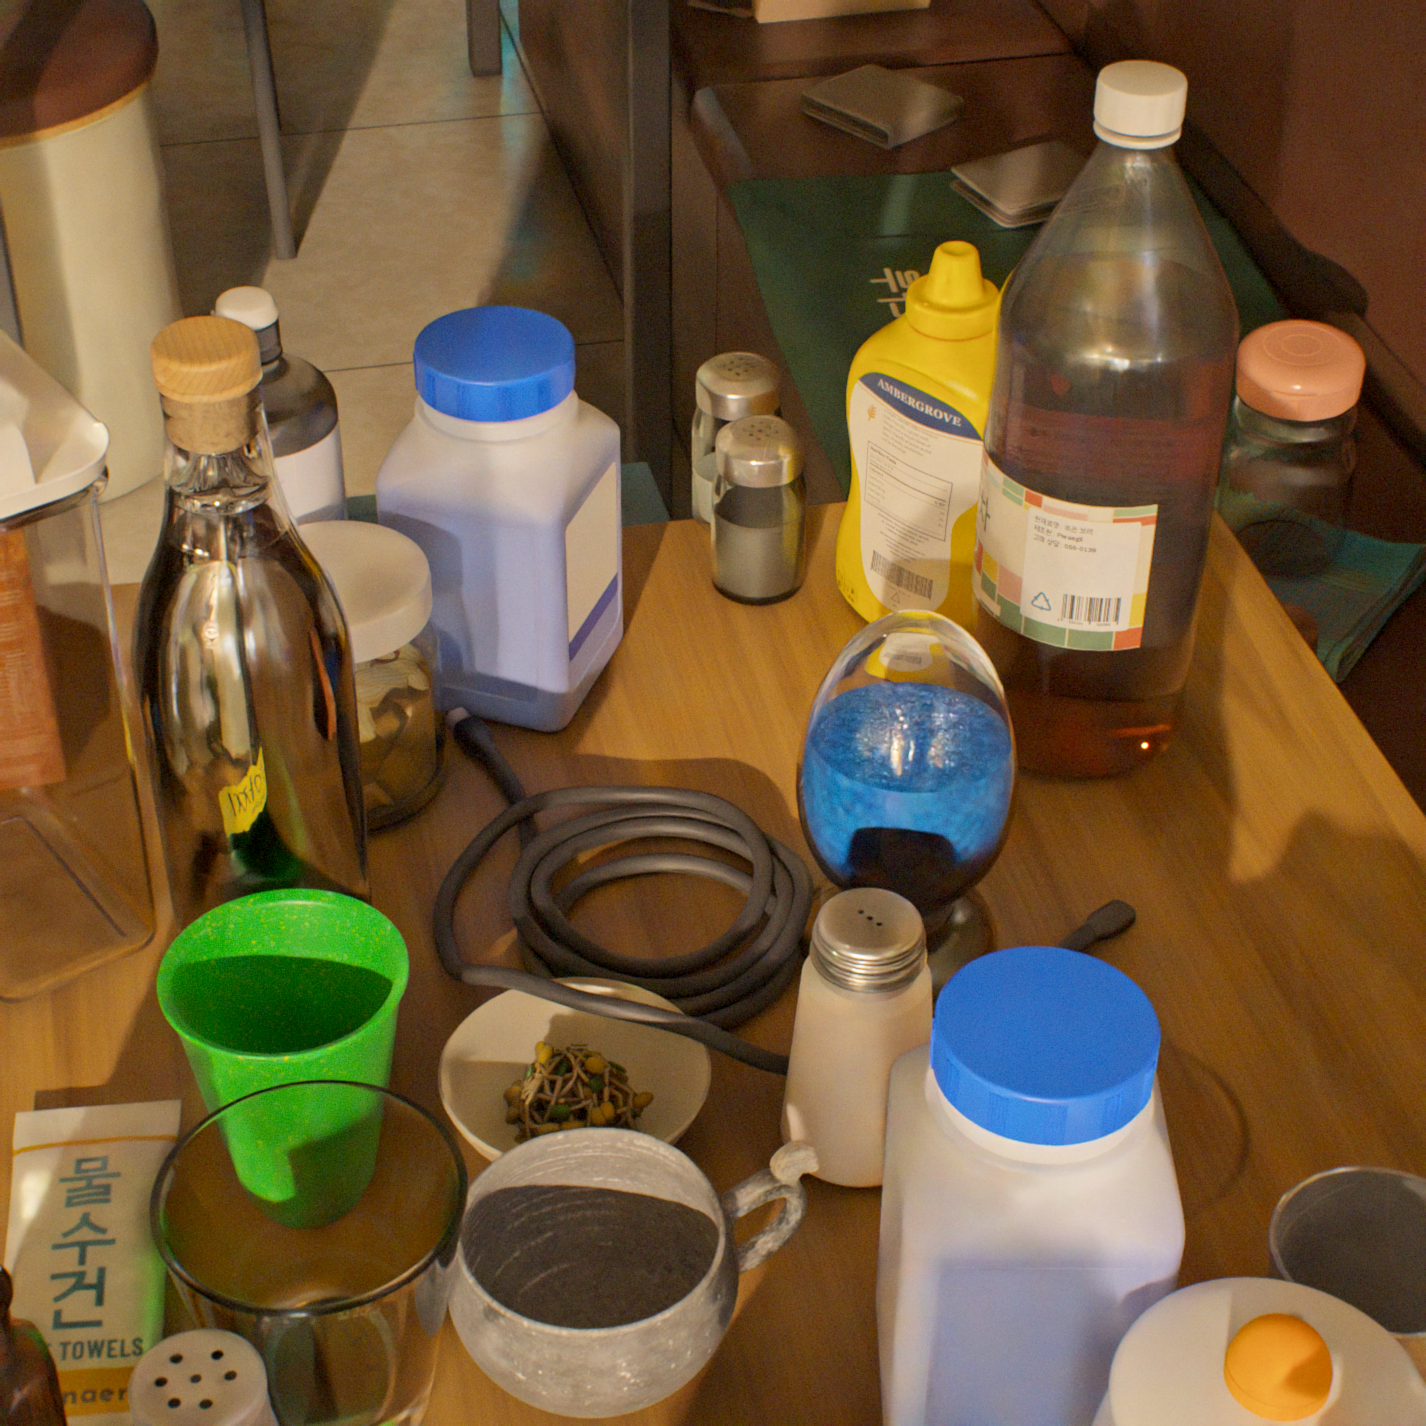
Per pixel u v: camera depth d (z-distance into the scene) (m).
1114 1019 0.798
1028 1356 0.826
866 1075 0.935
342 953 0.945
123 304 2.571
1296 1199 0.871
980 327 1.148
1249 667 1.230
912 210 2.194
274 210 3.043
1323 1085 1.015
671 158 2.414
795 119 2.334
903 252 2.130
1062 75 2.412
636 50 2.343
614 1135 0.902
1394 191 1.813
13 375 0.972
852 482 1.224
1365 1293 0.902
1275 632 1.252
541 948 1.052
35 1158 0.967
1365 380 1.979
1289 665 1.231
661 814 1.131
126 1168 0.961
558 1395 0.846
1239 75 2.040
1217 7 2.064
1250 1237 0.954
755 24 2.500
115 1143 0.972
